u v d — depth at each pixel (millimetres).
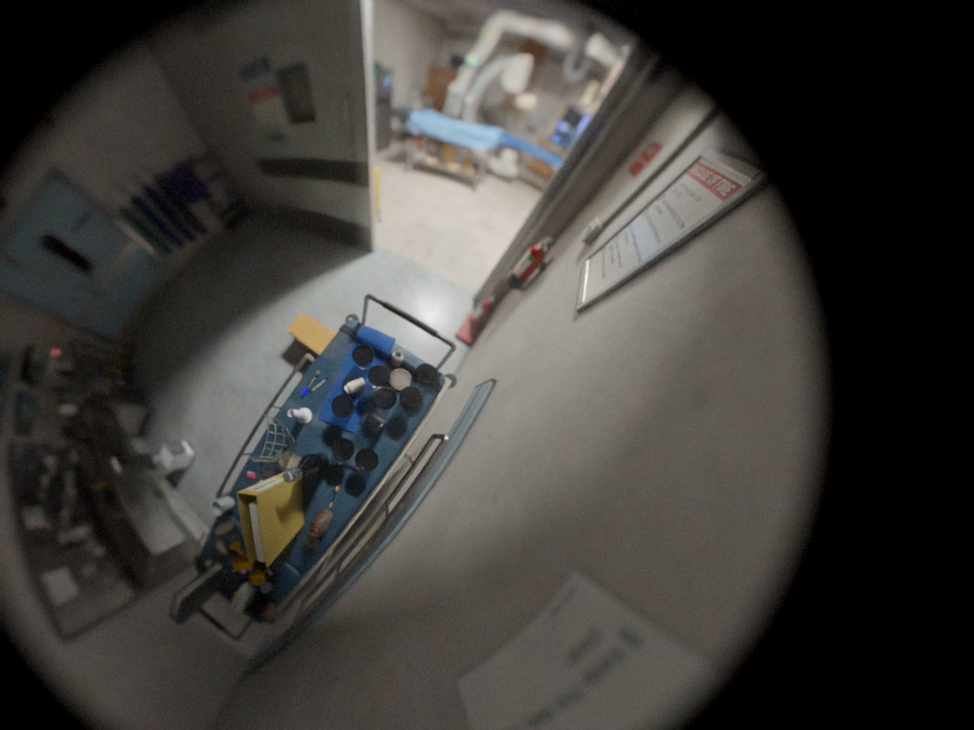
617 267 227
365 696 135
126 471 778
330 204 1395
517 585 159
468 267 1790
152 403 1612
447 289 1740
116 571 418
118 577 402
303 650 388
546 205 628
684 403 80
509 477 323
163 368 1675
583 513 149
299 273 1796
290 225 1948
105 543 473
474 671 98
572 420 247
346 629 354
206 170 1116
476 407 662
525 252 985
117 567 441
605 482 143
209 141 796
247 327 1710
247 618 872
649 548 63
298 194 1383
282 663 382
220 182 1390
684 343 87
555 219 662
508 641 108
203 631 567
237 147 905
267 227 1965
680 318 93
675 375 96
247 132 699
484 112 1608
